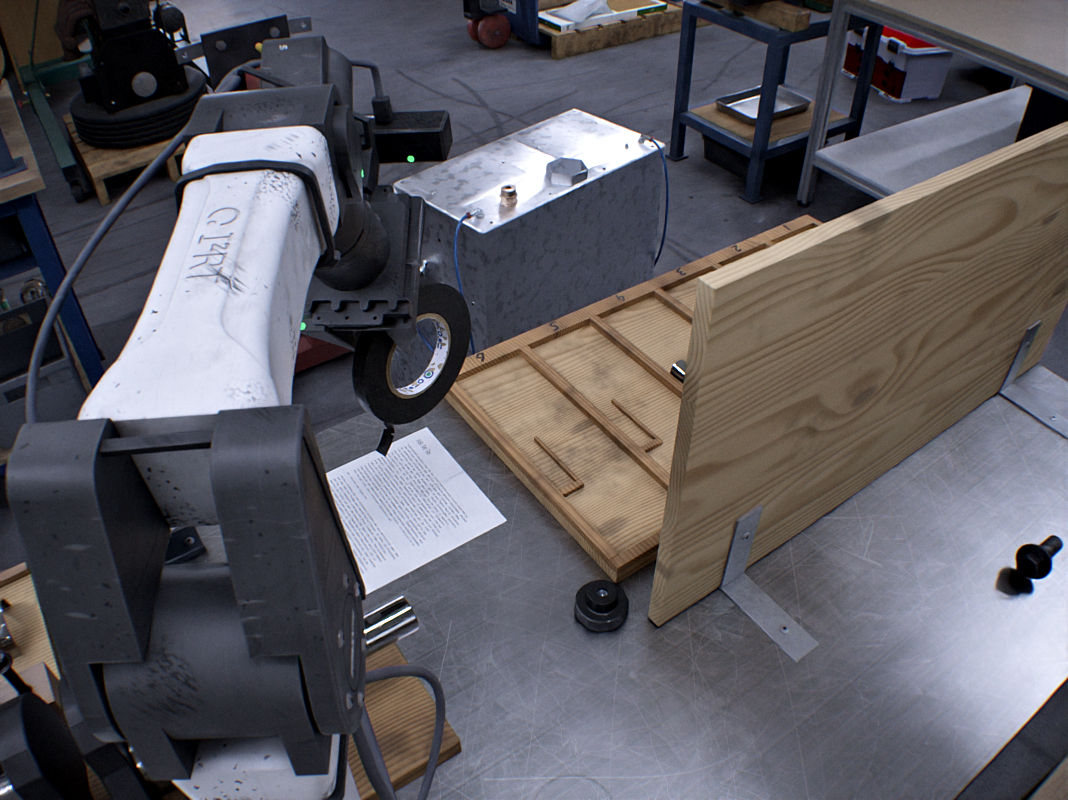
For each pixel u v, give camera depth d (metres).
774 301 0.536
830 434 0.717
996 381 0.937
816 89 3.862
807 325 0.581
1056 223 0.775
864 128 3.534
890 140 2.910
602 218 1.477
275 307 0.299
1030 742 1.486
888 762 0.637
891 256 0.599
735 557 0.740
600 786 0.630
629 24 4.254
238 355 0.261
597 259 1.529
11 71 4.370
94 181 3.006
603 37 4.209
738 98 3.211
